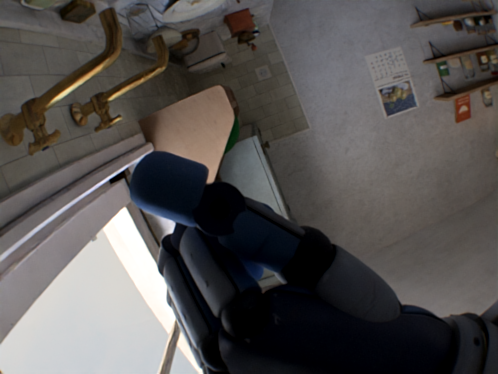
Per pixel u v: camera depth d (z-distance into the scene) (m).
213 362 0.078
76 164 0.521
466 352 0.075
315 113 1.937
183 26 1.173
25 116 0.340
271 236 0.081
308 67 1.853
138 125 0.918
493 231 1.670
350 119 1.942
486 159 1.989
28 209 0.361
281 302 0.075
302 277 0.082
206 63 1.504
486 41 1.699
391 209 2.118
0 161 0.334
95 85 0.703
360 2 1.705
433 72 1.820
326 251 0.083
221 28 1.471
